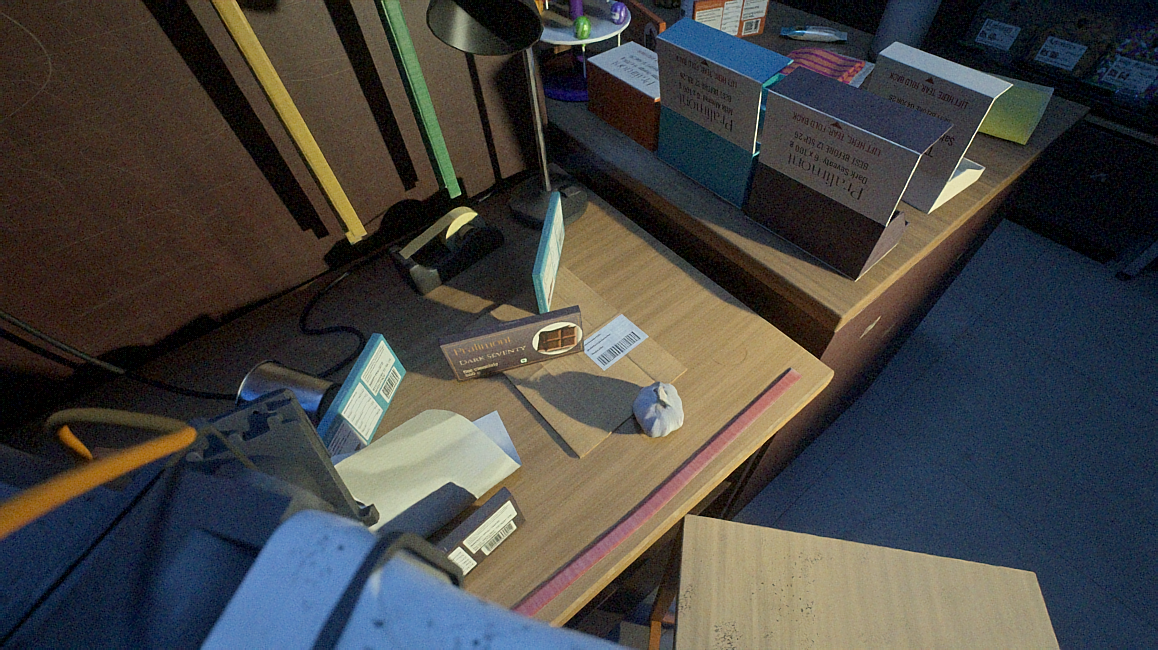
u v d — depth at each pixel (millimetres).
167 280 597
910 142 450
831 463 1374
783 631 458
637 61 772
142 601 109
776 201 615
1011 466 1345
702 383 574
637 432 541
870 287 584
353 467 399
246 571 119
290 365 619
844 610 466
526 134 797
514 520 466
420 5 586
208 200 572
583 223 755
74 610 111
